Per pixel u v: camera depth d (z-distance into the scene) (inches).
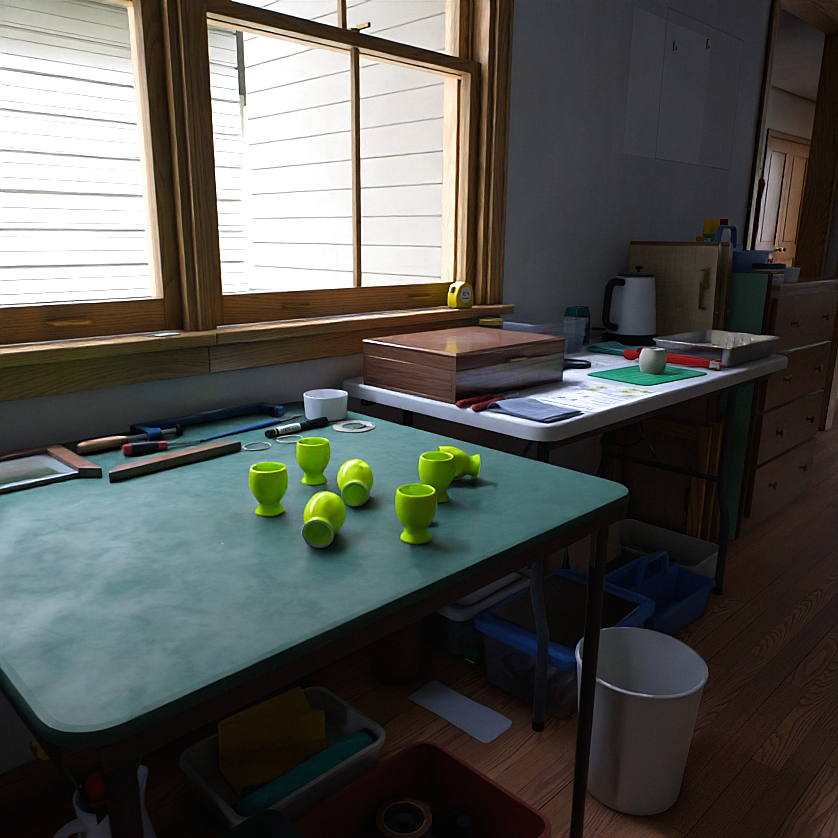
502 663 75.17
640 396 62.47
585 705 47.41
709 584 83.57
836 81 148.91
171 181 56.15
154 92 54.01
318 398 57.41
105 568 32.45
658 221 106.16
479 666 74.53
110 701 23.27
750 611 86.02
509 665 71.06
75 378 52.15
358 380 68.39
